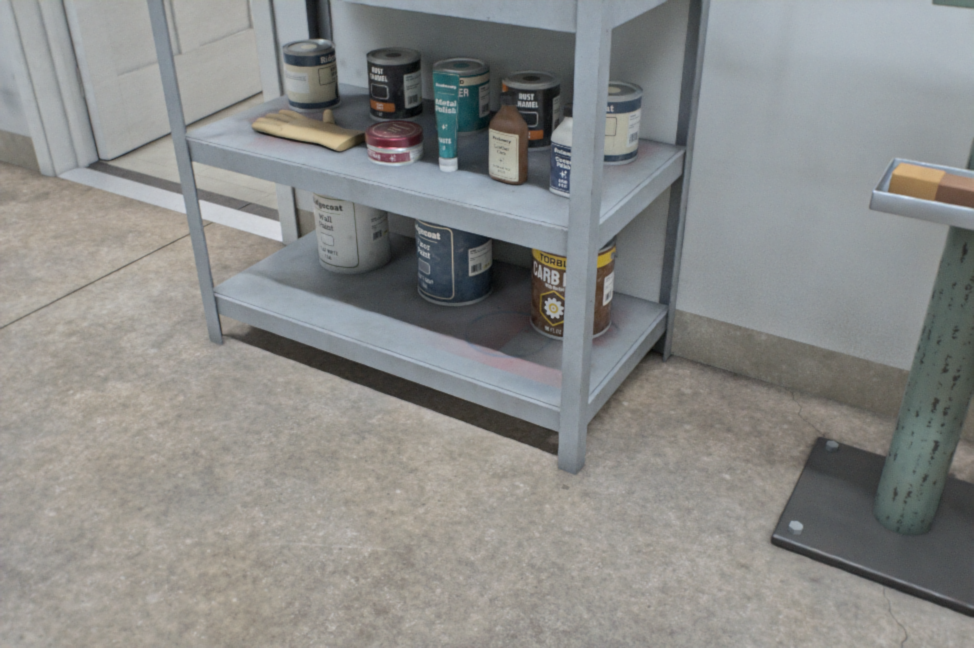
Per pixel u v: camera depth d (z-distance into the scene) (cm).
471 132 178.9
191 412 180.3
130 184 277.5
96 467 166.3
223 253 238.8
